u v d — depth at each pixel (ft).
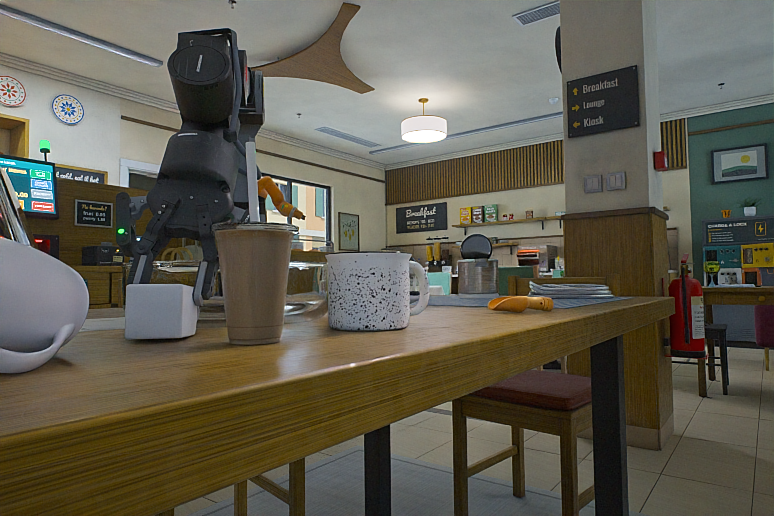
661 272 8.468
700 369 11.334
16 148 15.027
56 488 0.579
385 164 30.267
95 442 0.614
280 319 1.356
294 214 11.081
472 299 4.204
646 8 8.485
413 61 16.119
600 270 8.418
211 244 1.605
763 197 19.597
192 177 1.670
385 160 29.267
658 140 8.948
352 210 28.081
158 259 10.913
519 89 18.598
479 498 6.175
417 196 29.175
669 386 8.676
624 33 8.339
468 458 7.617
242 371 0.923
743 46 15.348
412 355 1.161
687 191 21.130
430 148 26.734
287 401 0.857
